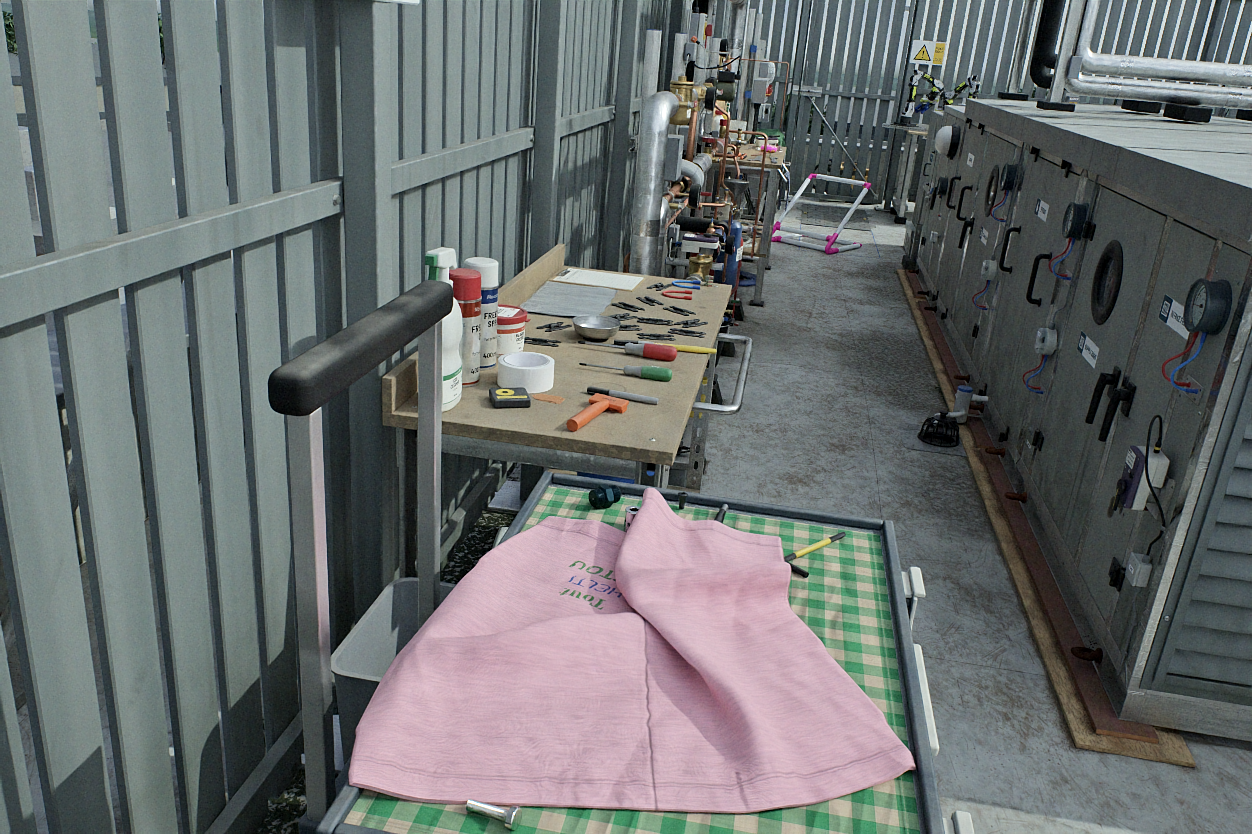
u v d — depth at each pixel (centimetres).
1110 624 240.7
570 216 344.9
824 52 929.9
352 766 64.1
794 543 100.3
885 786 68.0
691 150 367.5
